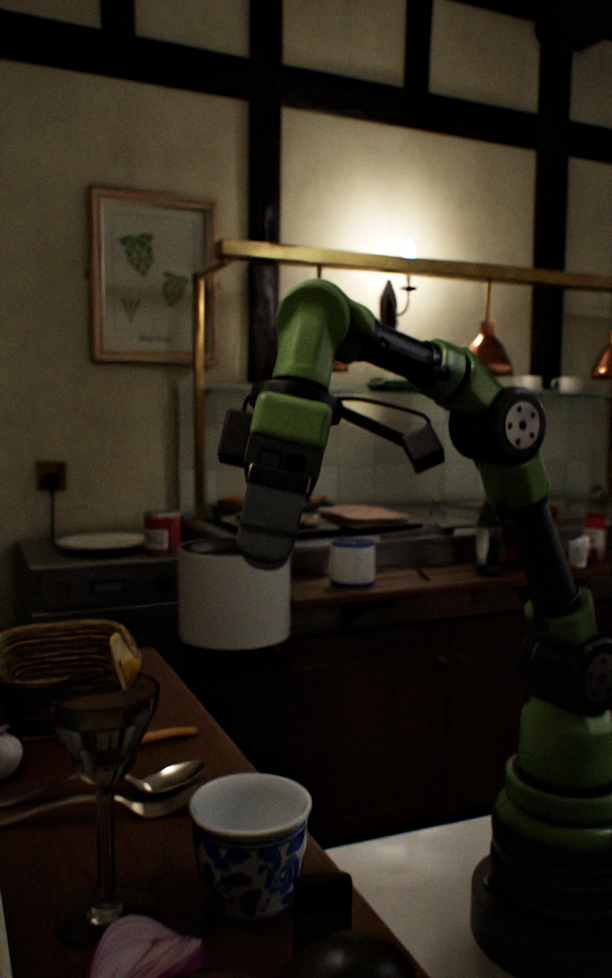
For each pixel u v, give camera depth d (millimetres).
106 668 1036
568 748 748
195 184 2561
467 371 657
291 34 2641
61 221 2409
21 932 548
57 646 1043
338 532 2266
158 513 2194
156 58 2462
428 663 2264
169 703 971
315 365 579
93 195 2416
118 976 442
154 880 609
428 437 566
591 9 2782
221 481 2686
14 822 682
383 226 2848
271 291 2693
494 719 2378
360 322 604
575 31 2944
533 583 738
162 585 2142
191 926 555
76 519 2514
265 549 525
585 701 745
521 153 3055
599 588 2524
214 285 2595
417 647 2243
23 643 1028
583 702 743
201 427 2506
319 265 2317
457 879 906
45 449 2455
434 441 564
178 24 2490
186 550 1706
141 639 2150
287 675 1714
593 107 3172
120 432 2543
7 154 2330
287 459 560
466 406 666
